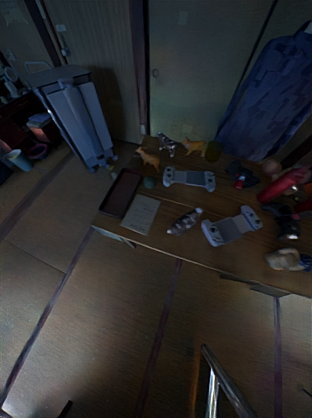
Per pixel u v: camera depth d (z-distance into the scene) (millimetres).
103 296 898
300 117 679
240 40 715
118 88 1184
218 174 571
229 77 893
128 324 819
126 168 540
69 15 801
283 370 687
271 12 568
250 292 917
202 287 939
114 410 605
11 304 837
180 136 1483
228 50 772
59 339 758
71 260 1011
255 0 568
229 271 378
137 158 612
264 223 458
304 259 364
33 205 1258
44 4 771
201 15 677
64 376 668
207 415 496
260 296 902
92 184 1398
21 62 1181
